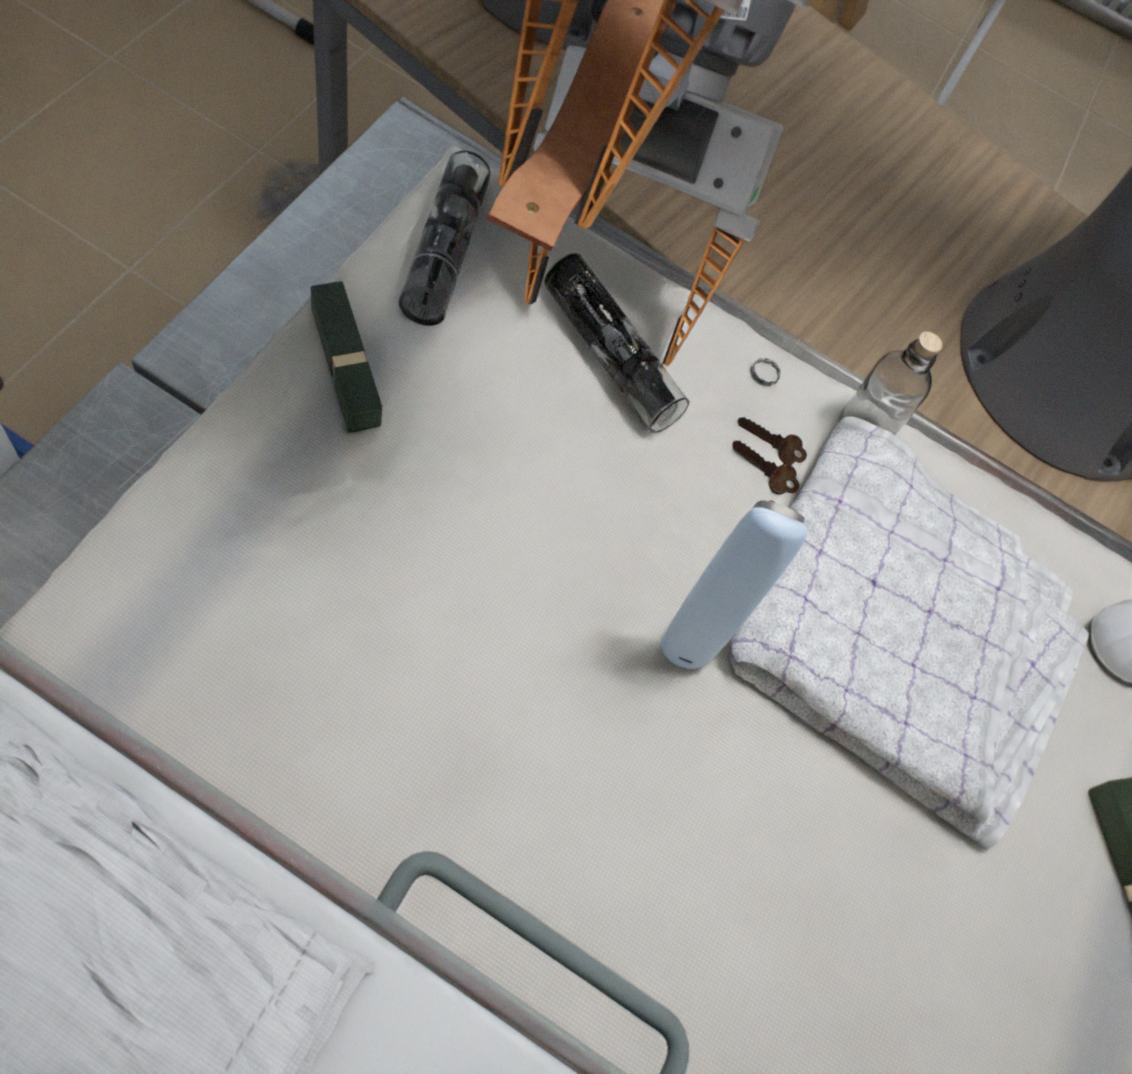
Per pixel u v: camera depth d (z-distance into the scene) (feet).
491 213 1.287
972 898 1.927
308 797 1.771
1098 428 3.088
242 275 2.238
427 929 1.713
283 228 2.318
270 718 1.821
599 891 1.796
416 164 2.485
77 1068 0.989
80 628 1.820
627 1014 1.718
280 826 1.742
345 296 2.167
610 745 1.921
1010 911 1.931
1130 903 1.969
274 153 5.967
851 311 3.347
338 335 2.116
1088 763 2.104
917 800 1.984
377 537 2.014
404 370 2.201
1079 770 2.093
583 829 1.839
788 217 3.484
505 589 2.018
